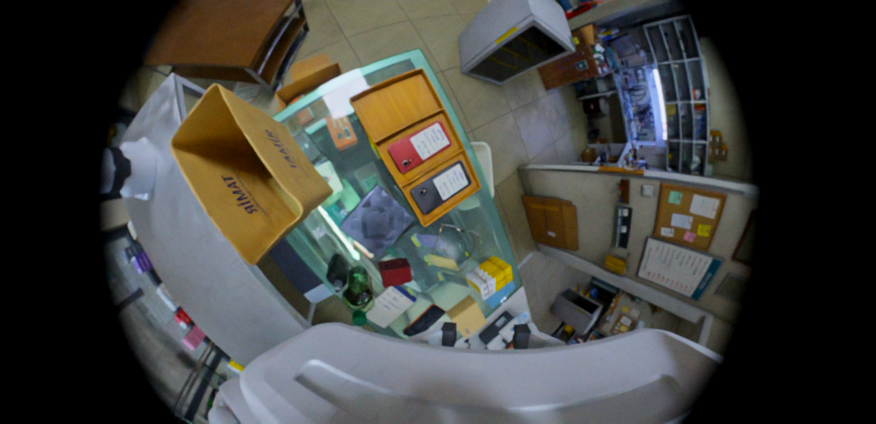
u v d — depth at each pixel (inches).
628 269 40.33
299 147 12.85
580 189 48.49
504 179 68.98
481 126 60.82
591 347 1.98
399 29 43.31
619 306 115.76
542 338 3.17
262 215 9.15
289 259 35.13
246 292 12.95
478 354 2.61
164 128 5.80
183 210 8.75
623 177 32.76
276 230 9.83
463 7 47.91
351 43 39.68
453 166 18.19
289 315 15.24
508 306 27.67
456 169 18.34
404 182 17.10
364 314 11.71
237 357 12.43
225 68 22.38
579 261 61.60
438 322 4.69
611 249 45.45
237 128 7.57
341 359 2.32
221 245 11.36
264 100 34.49
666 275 25.56
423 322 20.98
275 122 10.17
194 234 9.69
